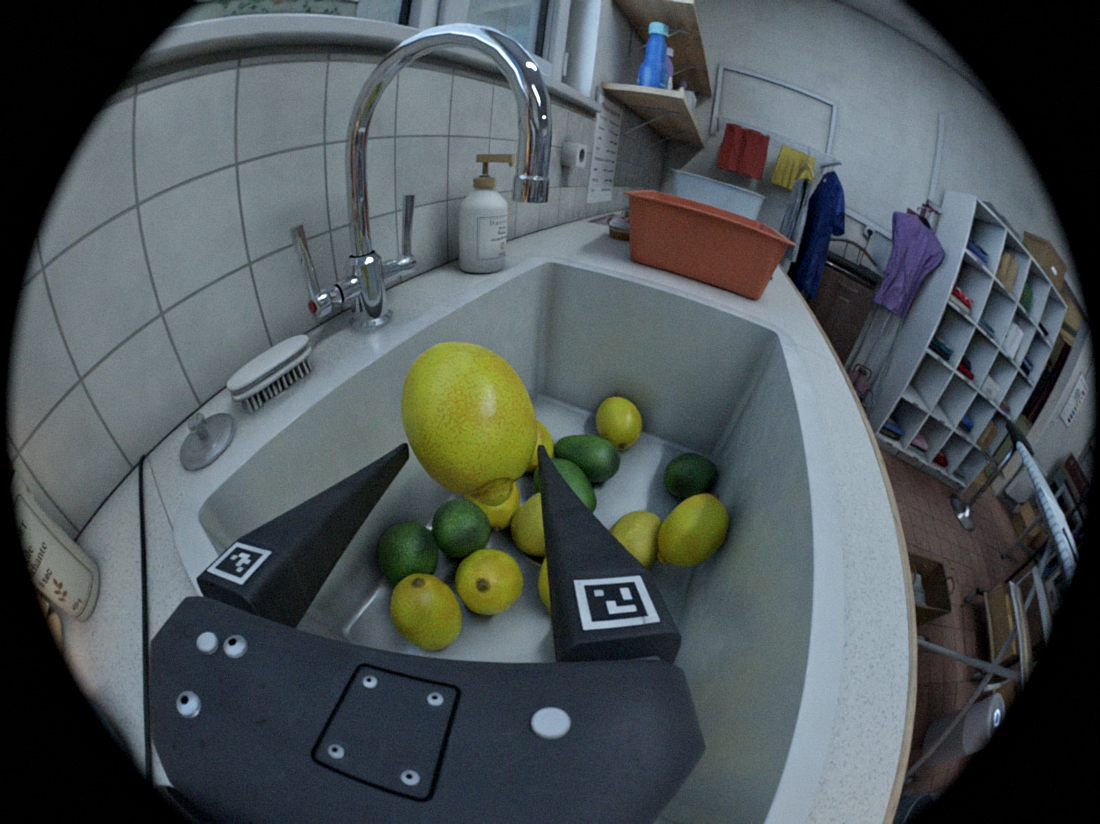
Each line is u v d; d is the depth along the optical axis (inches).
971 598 26.22
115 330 4.45
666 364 20.99
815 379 14.36
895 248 43.99
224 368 9.79
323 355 12.08
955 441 53.58
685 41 26.97
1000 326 29.37
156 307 5.96
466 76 13.59
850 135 39.98
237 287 9.17
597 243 28.13
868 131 36.21
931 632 26.76
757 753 3.80
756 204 36.55
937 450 53.98
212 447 7.47
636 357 21.66
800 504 8.36
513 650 13.17
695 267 22.42
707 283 22.90
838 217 38.19
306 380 10.80
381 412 12.10
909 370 52.54
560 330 22.98
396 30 7.53
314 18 4.23
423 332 12.84
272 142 7.33
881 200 44.99
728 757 4.49
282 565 2.77
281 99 6.36
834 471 9.55
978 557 35.01
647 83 26.63
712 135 58.06
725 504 16.17
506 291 17.42
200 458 7.08
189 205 5.60
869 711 3.42
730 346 18.43
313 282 10.46
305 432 8.98
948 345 44.54
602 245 27.73
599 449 19.54
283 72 5.52
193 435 7.60
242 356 10.51
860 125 36.56
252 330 10.60
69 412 2.87
